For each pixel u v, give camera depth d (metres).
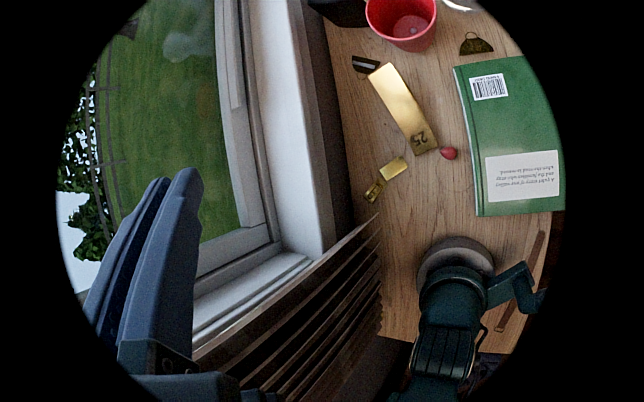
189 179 0.101
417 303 0.414
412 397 0.151
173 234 0.066
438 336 0.192
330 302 0.252
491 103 0.240
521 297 0.182
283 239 0.381
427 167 0.354
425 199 0.368
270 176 0.364
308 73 0.343
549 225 0.235
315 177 0.321
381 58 0.348
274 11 0.281
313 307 0.239
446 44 0.276
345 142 0.435
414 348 0.202
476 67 0.238
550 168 0.203
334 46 0.392
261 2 0.290
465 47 0.253
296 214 0.349
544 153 0.205
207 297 0.255
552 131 0.190
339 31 0.376
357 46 0.366
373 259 0.347
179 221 0.073
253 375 0.138
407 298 0.427
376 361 0.684
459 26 0.251
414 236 0.394
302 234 0.352
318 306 0.242
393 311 0.453
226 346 0.169
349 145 0.431
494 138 0.251
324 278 0.267
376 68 0.356
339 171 0.441
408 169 0.375
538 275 0.253
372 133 0.398
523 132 0.220
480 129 0.261
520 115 0.217
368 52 0.358
